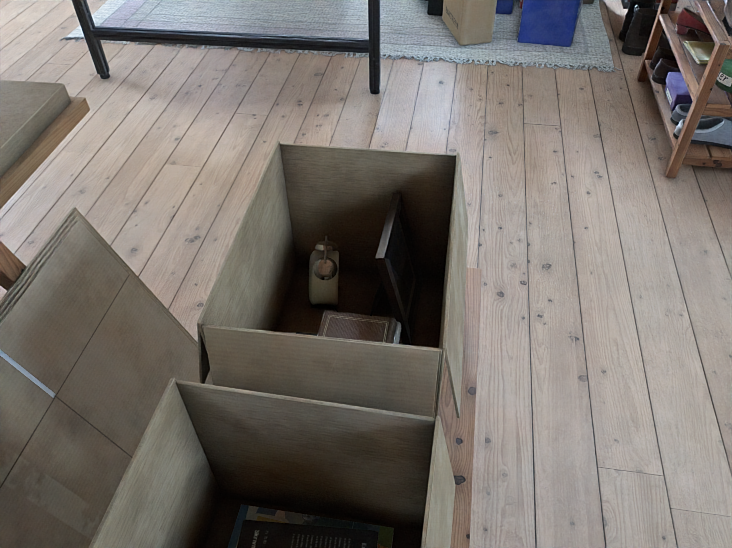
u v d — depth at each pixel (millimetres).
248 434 745
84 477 1090
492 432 1466
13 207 2105
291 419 701
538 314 1721
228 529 860
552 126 2393
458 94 2579
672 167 2116
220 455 799
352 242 1157
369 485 783
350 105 2534
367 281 1193
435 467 612
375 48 2449
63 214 2075
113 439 1162
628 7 2811
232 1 3302
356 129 2406
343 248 1172
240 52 2890
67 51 2934
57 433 1057
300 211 1121
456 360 804
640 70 2597
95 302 1182
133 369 1238
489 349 1639
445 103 2529
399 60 2802
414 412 772
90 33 2587
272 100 2574
